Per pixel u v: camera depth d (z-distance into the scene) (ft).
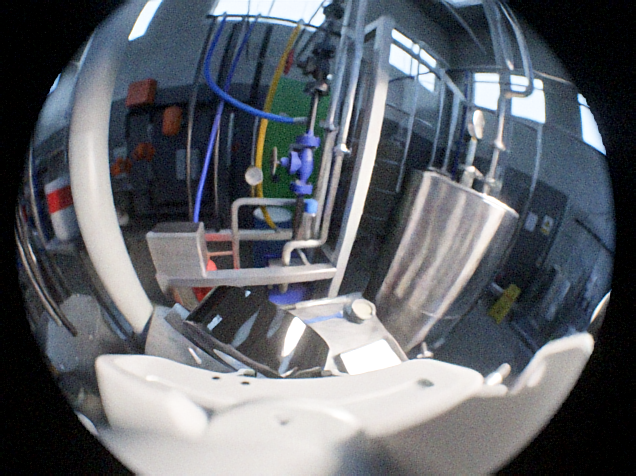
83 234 0.705
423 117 9.202
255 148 7.371
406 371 0.253
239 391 0.196
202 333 0.344
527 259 5.262
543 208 4.126
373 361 1.598
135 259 5.463
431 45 6.202
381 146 7.963
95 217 0.794
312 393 0.214
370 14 4.609
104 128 0.628
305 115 5.761
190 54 3.827
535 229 4.768
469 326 5.128
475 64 5.338
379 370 0.292
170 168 6.215
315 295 6.360
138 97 3.396
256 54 5.039
